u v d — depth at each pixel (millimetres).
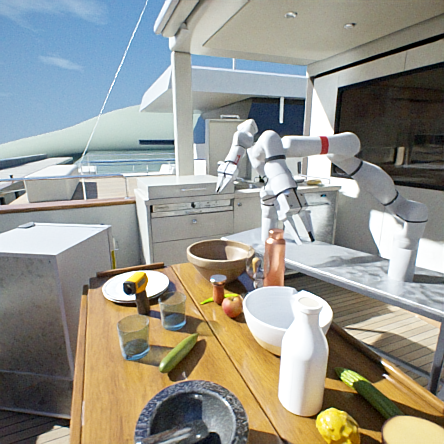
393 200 1172
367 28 2143
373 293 1167
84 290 1220
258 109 5297
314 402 607
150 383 703
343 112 3252
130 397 664
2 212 2312
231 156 1421
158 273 1249
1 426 1380
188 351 788
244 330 904
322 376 599
